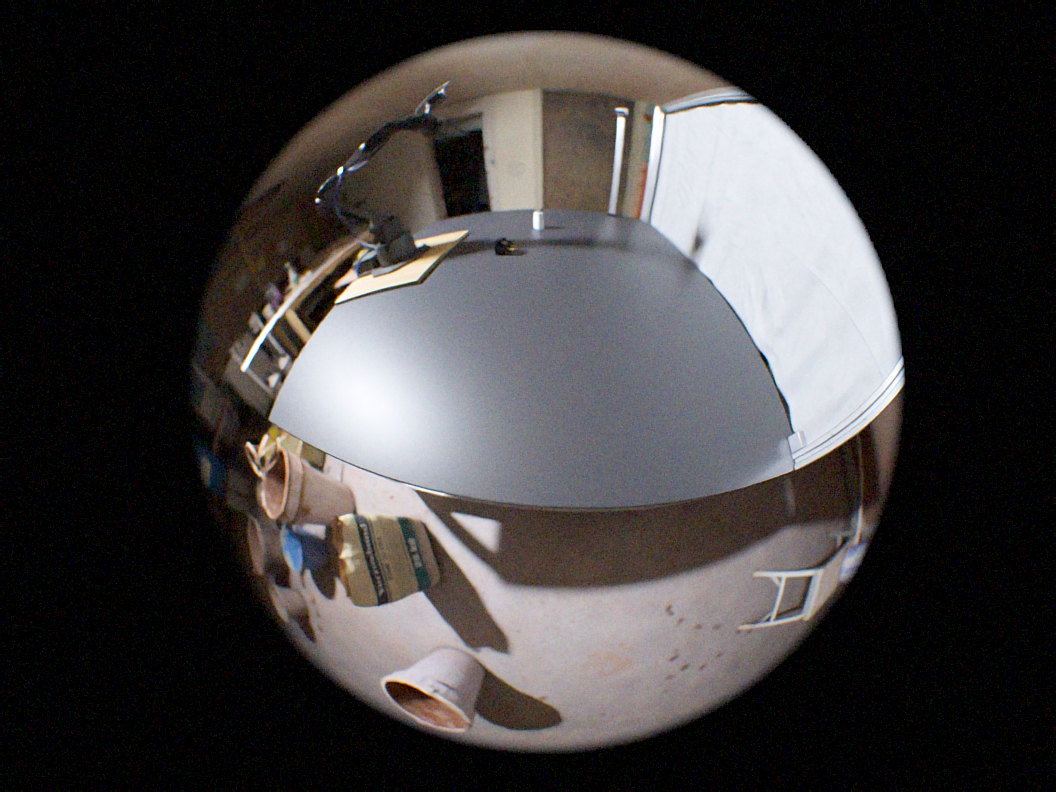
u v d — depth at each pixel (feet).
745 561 1.917
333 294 6.420
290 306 2.132
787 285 0.617
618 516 2.765
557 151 5.288
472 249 1.638
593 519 2.763
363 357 0.945
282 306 1.922
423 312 1.119
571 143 4.878
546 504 0.600
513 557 2.466
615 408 0.773
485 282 1.261
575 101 2.856
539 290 1.186
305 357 1.007
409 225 7.894
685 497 0.583
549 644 1.639
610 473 0.647
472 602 2.017
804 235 0.316
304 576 1.262
